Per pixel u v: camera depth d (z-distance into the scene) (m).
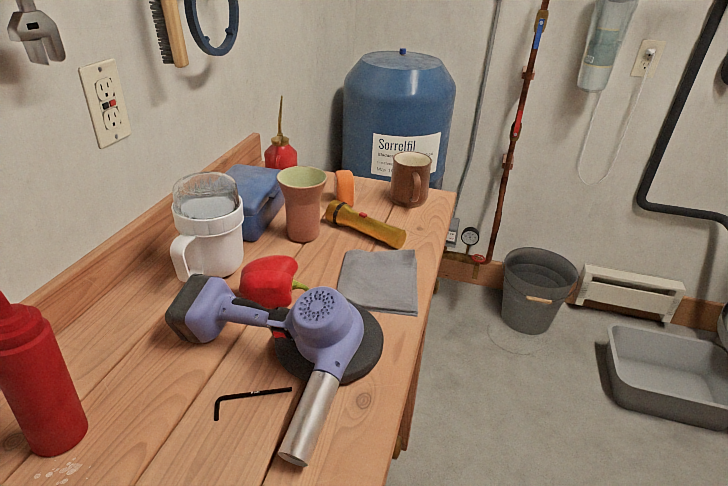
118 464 0.532
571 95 1.751
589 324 2.059
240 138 1.127
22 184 0.613
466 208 2.084
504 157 1.892
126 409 0.590
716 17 1.496
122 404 0.596
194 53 0.902
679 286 1.942
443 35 1.761
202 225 0.727
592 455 1.546
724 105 1.649
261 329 0.713
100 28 0.686
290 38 1.293
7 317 0.457
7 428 0.564
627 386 1.633
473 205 2.068
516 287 1.889
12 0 0.562
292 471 0.533
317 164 1.694
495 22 1.677
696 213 1.801
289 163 1.084
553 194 1.953
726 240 1.870
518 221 2.051
